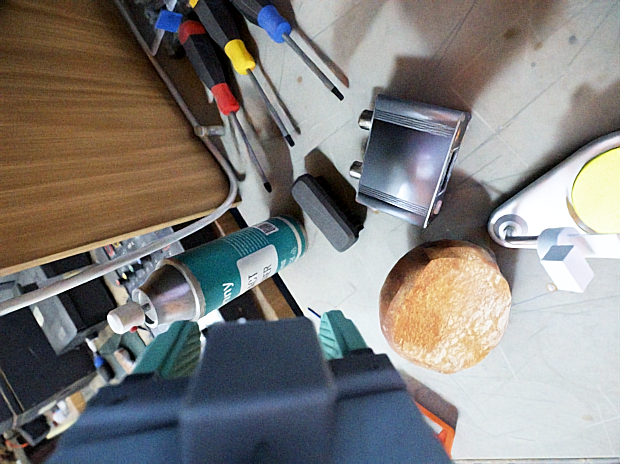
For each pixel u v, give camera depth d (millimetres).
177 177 326
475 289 207
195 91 362
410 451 74
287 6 270
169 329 132
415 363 212
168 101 368
